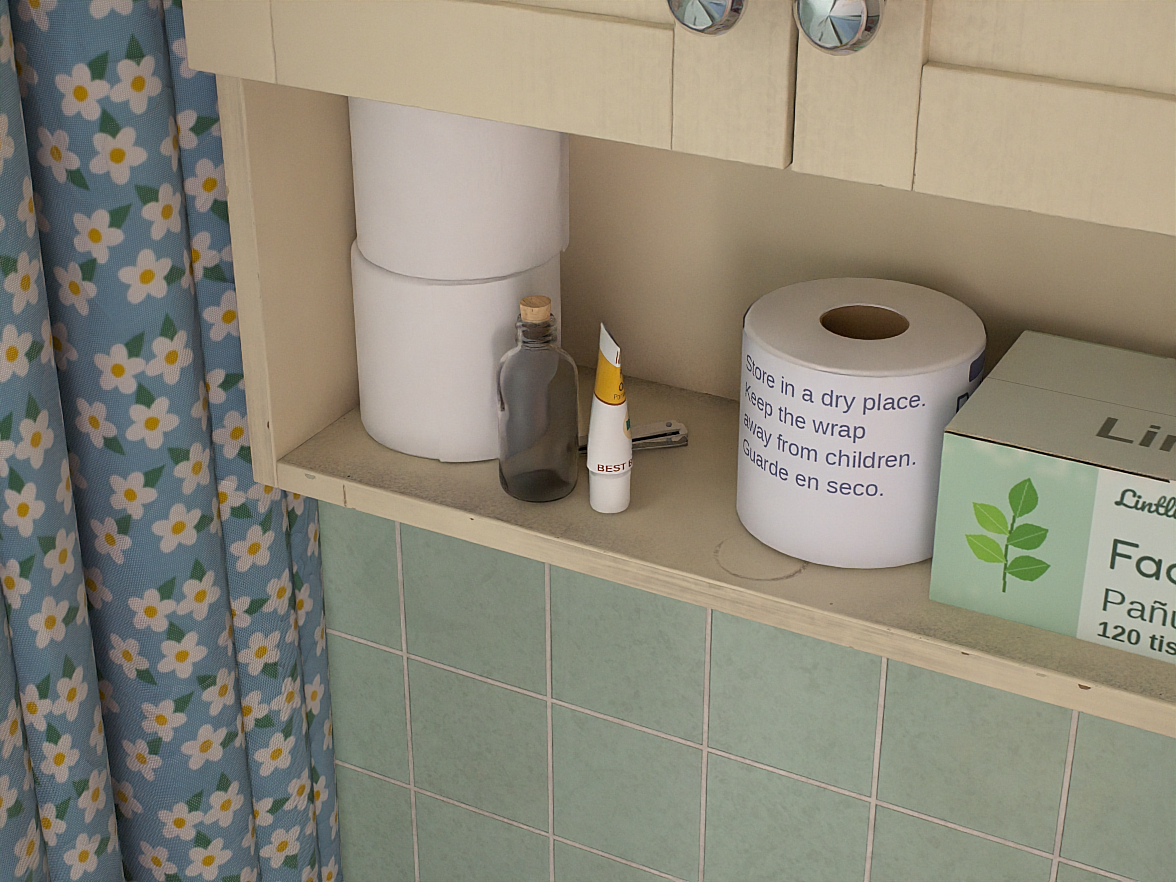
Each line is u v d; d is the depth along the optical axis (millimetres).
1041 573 842
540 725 1227
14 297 850
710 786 1179
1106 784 1042
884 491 878
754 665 1124
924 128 729
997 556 849
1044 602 847
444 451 990
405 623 1248
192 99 939
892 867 1137
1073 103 697
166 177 925
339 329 1022
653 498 960
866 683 1091
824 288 935
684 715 1166
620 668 1175
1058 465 817
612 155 1030
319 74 855
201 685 1048
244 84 905
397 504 967
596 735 1208
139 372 952
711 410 1047
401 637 1255
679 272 1040
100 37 874
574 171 1045
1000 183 723
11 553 896
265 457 998
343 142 988
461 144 917
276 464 997
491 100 817
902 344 877
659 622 1145
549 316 925
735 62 755
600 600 1160
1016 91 706
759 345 882
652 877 1235
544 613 1187
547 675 1207
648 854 1228
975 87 713
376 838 1349
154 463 976
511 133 922
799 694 1117
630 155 1024
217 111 951
